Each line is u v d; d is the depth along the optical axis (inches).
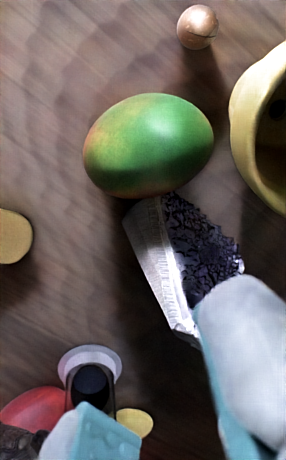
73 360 14.55
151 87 10.96
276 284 14.32
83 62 10.53
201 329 2.50
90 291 13.74
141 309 14.27
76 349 14.61
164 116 8.48
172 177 8.75
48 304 13.82
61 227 12.57
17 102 10.82
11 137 11.22
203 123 8.77
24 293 13.53
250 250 13.59
